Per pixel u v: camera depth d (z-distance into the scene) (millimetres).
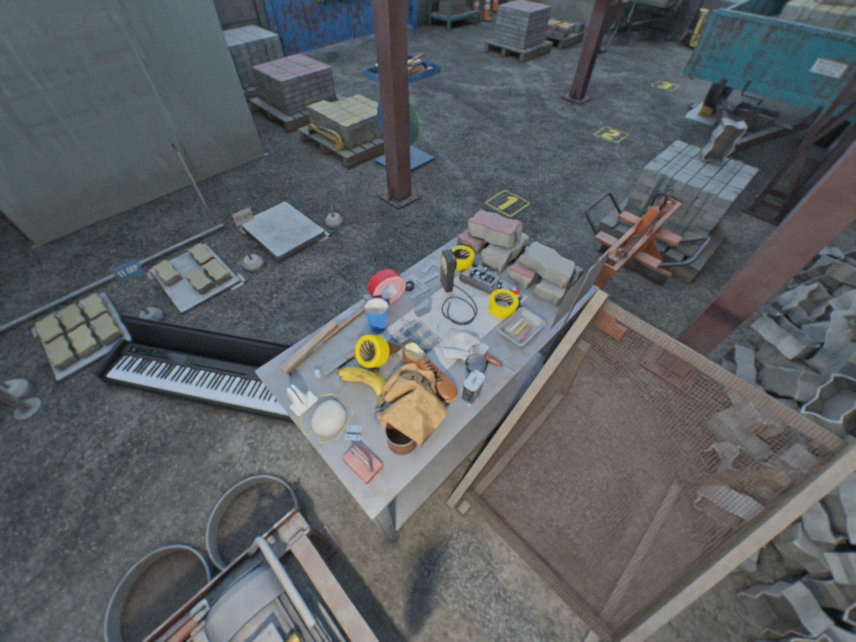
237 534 1702
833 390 1692
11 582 1570
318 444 1172
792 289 2643
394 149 2977
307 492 1820
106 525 1717
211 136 3449
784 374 1909
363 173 3686
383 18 2321
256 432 2010
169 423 2039
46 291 2665
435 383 1192
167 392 2088
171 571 1607
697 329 1957
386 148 3046
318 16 5749
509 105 4748
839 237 3098
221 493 1813
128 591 1549
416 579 1598
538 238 3058
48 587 1562
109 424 2032
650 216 2158
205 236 3062
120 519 1734
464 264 1642
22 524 1713
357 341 1425
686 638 1469
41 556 1634
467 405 1259
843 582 1366
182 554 1638
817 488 1021
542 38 5948
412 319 1493
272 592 992
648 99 4919
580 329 1366
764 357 2151
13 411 2074
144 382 2101
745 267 1632
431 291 1591
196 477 1860
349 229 3123
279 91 4081
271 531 1285
